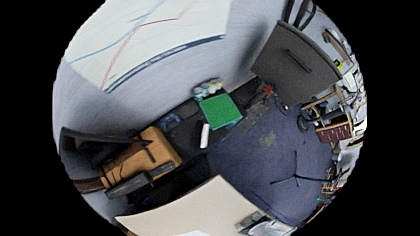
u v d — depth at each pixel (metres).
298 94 0.364
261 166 0.991
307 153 1.054
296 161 0.949
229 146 1.082
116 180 0.326
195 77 0.545
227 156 1.033
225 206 0.260
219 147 1.071
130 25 0.119
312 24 0.442
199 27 0.254
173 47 0.278
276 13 0.297
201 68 0.503
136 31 0.146
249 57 0.734
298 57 0.256
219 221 0.219
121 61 0.188
